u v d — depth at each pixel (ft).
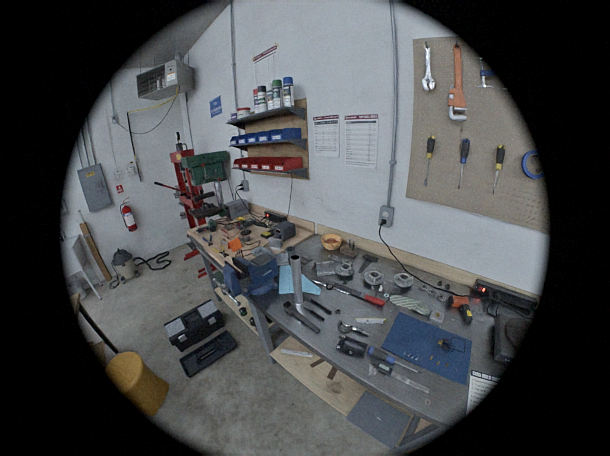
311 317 2.593
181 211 10.234
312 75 3.395
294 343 4.504
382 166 3.254
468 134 2.094
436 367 1.700
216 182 6.539
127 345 4.528
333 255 3.881
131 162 7.471
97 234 6.874
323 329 2.400
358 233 4.128
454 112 2.106
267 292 3.077
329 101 3.415
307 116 3.879
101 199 6.560
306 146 4.151
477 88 1.754
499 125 1.753
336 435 2.917
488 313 2.165
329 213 4.474
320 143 3.916
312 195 4.624
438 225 2.928
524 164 1.592
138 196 8.177
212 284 6.284
